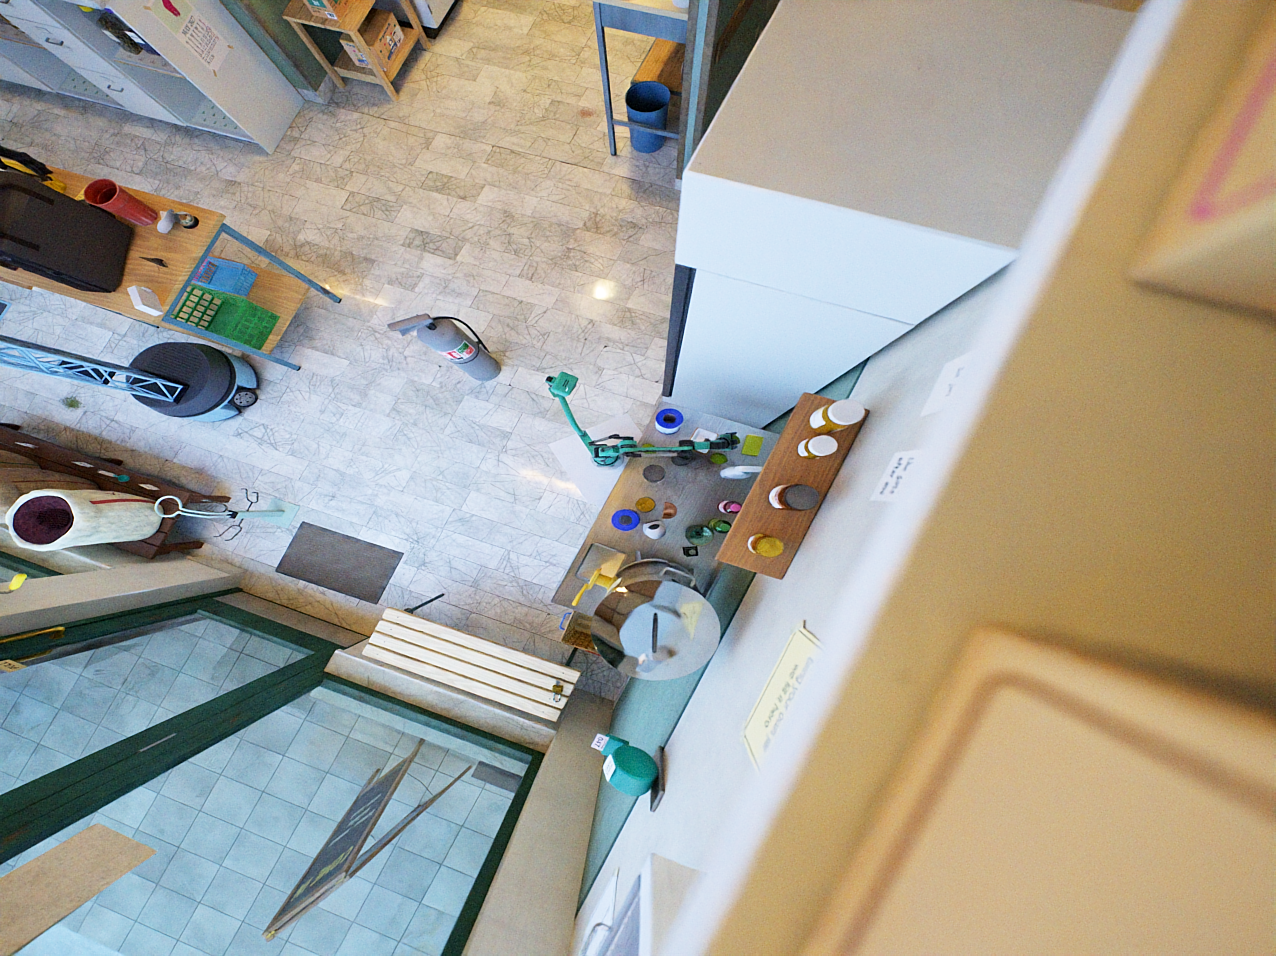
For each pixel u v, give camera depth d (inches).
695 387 74.77
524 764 75.88
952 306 34.85
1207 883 2.70
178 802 97.29
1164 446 5.47
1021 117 26.96
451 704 77.65
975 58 27.51
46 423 108.31
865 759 5.36
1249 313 5.56
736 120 28.16
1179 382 5.53
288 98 108.67
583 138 106.14
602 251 103.08
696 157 28.10
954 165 26.95
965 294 33.74
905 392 34.88
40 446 96.01
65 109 116.76
